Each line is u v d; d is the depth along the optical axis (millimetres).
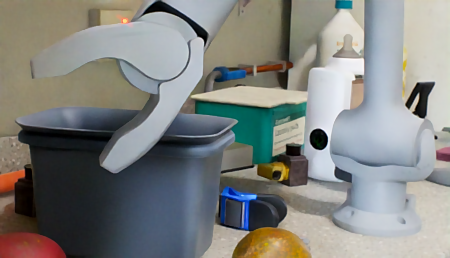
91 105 1242
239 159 1042
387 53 857
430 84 1493
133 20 604
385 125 872
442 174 1127
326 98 1106
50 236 768
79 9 1192
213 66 1551
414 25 1615
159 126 587
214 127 810
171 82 586
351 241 853
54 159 749
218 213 945
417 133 855
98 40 575
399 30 855
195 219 729
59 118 834
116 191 739
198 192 724
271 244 613
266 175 1077
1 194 999
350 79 1104
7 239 612
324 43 1564
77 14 1190
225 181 1110
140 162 725
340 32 1546
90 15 1211
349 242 849
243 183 1102
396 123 869
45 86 1148
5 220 887
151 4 637
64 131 726
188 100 1486
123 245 749
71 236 762
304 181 1099
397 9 847
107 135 716
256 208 866
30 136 740
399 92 876
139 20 591
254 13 1671
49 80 1153
